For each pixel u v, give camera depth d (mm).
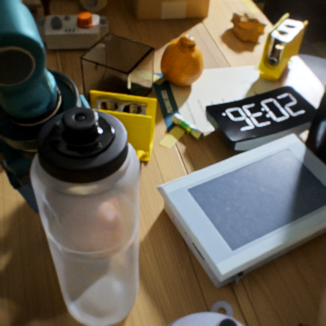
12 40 245
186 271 459
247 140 562
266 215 469
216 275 419
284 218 468
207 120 598
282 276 461
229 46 773
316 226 463
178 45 637
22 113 297
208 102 657
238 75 711
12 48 247
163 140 593
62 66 698
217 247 437
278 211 474
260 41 793
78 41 716
